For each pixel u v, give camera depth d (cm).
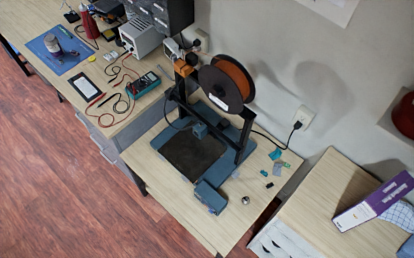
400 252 106.7
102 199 196.5
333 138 126.0
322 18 92.7
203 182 132.0
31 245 179.8
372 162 118.8
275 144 152.7
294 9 97.7
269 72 127.1
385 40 83.3
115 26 167.4
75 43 160.1
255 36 118.7
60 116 226.9
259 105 148.5
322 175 121.0
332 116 117.9
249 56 129.3
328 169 122.4
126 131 144.1
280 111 139.7
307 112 123.1
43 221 187.4
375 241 108.6
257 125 158.6
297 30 102.5
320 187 118.3
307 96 120.4
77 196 196.6
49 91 238.2
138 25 147.1
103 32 162.9
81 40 161.8
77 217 189.8
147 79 145.6
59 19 169.4
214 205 127.0
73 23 168.3
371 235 109.6
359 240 108.5
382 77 91.5
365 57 91.1
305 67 111.0
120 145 147.8
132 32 144.5
